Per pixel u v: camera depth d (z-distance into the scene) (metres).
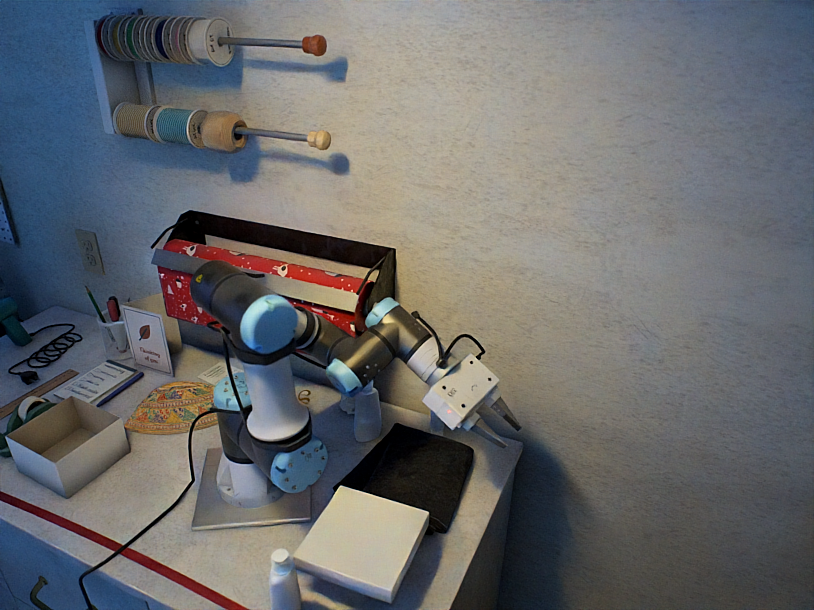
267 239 1.282
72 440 1.192
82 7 1.229
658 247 0.961
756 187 0.867
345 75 1.057
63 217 1.538
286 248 1.271
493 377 0.999
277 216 1.250
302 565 0.867
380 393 1.341
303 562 0.863
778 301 0.920
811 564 1.083
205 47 1.020
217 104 1.193
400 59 1.004
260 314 0.767
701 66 0.831
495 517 1.151
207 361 1.447
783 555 1.100
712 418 1.045
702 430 1.063
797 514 1.054
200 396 1.246
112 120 1.200
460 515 1.046
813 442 0.988
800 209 0.854
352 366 0.940
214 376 1.393
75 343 1.509
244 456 1.014
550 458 1.226
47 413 1.150
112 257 1.523
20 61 1.368
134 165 1.357
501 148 0.999
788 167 0.839
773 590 1.140
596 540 1.267
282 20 1.060
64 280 1.651
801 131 0.814
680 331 1.004
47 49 1.318
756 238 0.895
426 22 0.961
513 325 1.131
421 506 1.021
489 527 1.114
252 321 0.765
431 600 0.903
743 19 0.787
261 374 0.833
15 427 1.191
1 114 1.473
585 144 0.941
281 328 0.797
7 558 1.131
